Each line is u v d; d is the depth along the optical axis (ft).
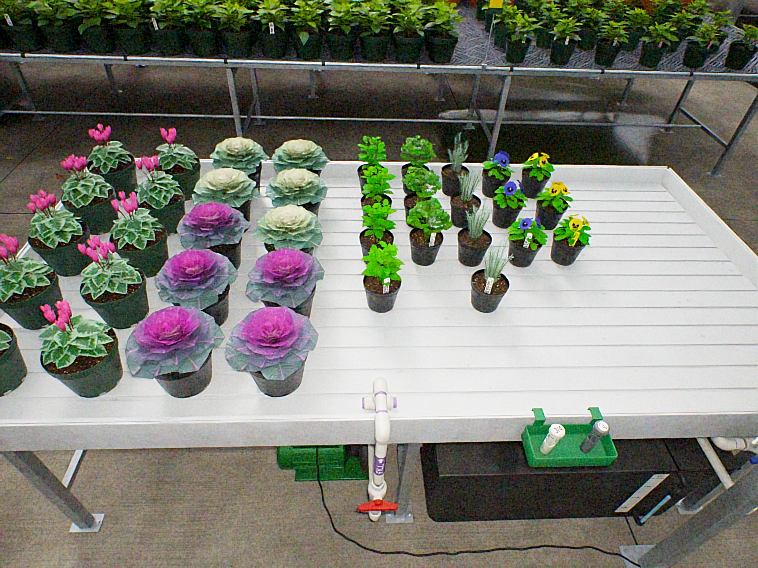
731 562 5.407
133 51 9.504
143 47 9.539
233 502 5.666
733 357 4.472
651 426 3.855
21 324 4.302
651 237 5.829
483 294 4.539
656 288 5.143
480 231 5.050
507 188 5.497
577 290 5.079
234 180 5.207
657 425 3.848
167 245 4.952
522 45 9.818
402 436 3.792
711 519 4.269
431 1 11.233
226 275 4.157
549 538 5.518
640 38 10.897
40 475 4.509
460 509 5.316
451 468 4.610
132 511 5.544
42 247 4.655
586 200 6.410
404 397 4.000
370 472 4.731
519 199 5.798
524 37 9.729
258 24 10.076
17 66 11.866
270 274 4.136
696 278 5.294
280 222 4.708
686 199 6.333
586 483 4.938
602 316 4.798
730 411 3.811
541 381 4.179
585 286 5.120
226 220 4.654
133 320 4.384
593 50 11.027
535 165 6.118
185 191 5.875
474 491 4.964
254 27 10.004
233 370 4.139
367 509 3.911
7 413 3.741
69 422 3.504
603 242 5.714
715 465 4.492
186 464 5.982
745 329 4.747
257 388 4.005
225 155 5.632
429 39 9.697
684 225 6.050
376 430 3.381
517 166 6.609
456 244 5.566
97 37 9.281
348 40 9.501
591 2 12.378
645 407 4.026
